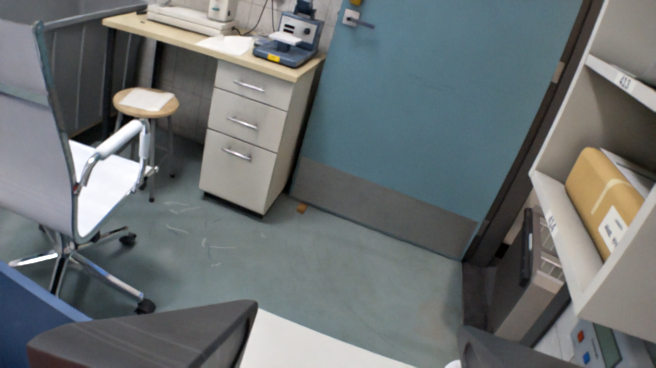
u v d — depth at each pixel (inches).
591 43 22.79
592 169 22.12
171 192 82.50
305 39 76.04
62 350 2.15
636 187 19.45
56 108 29.53
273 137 72.56
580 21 62.71
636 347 22.91
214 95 72.11
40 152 34.03
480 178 78.30
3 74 28.00
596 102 24.15
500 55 67.85
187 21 73.59
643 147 24.22
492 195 79.04
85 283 57.58
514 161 77.02
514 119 71.79
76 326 2.56
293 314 64.61
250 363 15.95
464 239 84.63
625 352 22.77
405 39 71.34
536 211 78.53
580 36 63.41
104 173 51.16
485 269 87.52
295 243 79.54
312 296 68.99
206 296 62.96
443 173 79.97
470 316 73.64
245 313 3.90
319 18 81.44
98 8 89.72
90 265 53.77
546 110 71.21
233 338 3.36
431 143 78.13
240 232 78.04
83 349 2.22
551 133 26.08
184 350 2.60
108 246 65.41
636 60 22.15
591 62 22.29
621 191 18.76
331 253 79.74
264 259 73.61
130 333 2.70
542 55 65.61
